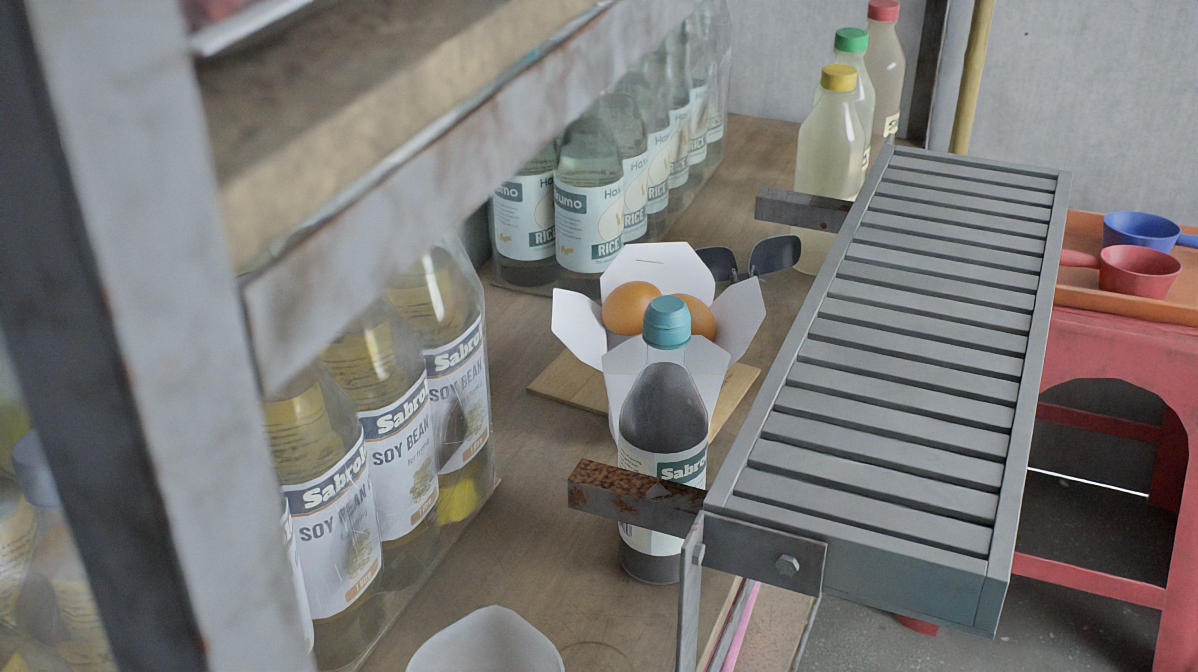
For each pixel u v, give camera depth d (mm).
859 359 780
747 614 1200
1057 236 922
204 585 233
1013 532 635
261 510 247
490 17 308
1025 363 773
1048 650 1444
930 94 1488
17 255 196
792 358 777
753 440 703
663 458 780
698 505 722
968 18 1440
